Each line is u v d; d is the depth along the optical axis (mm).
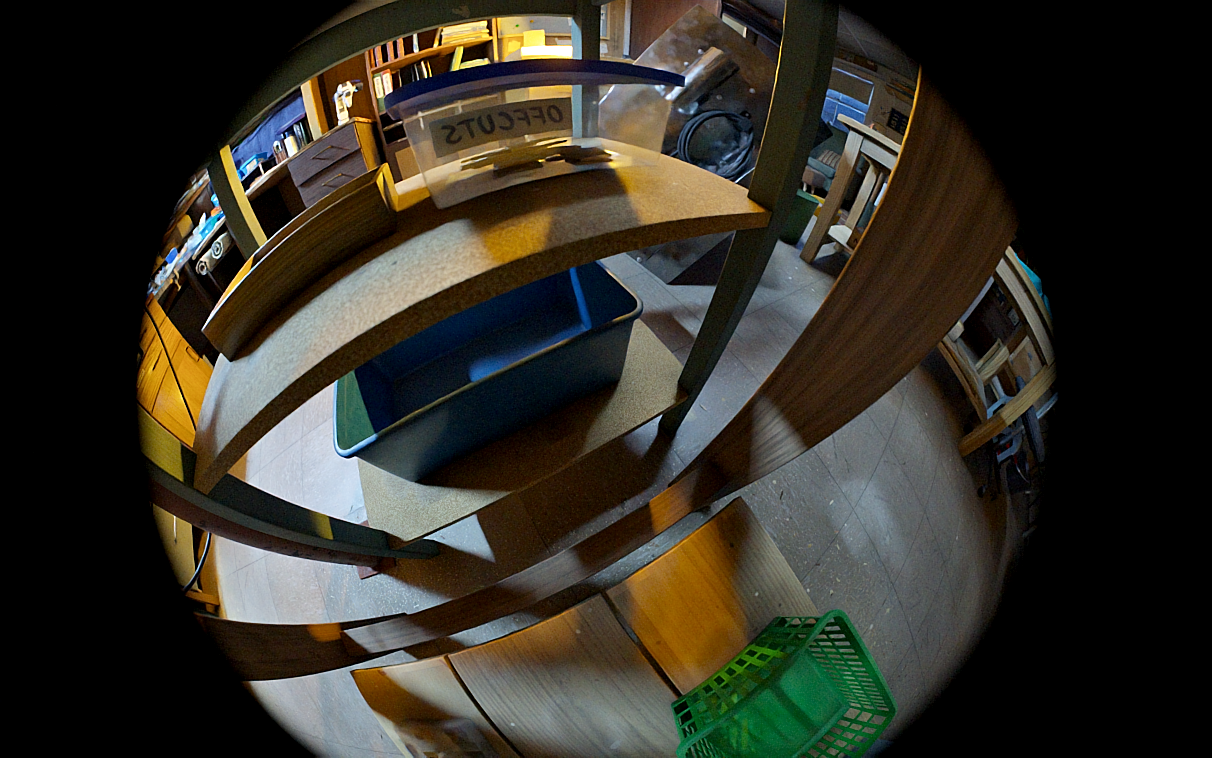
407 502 328
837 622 130
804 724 99
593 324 459
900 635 221
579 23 143
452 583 397
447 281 108
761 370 659
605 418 407
